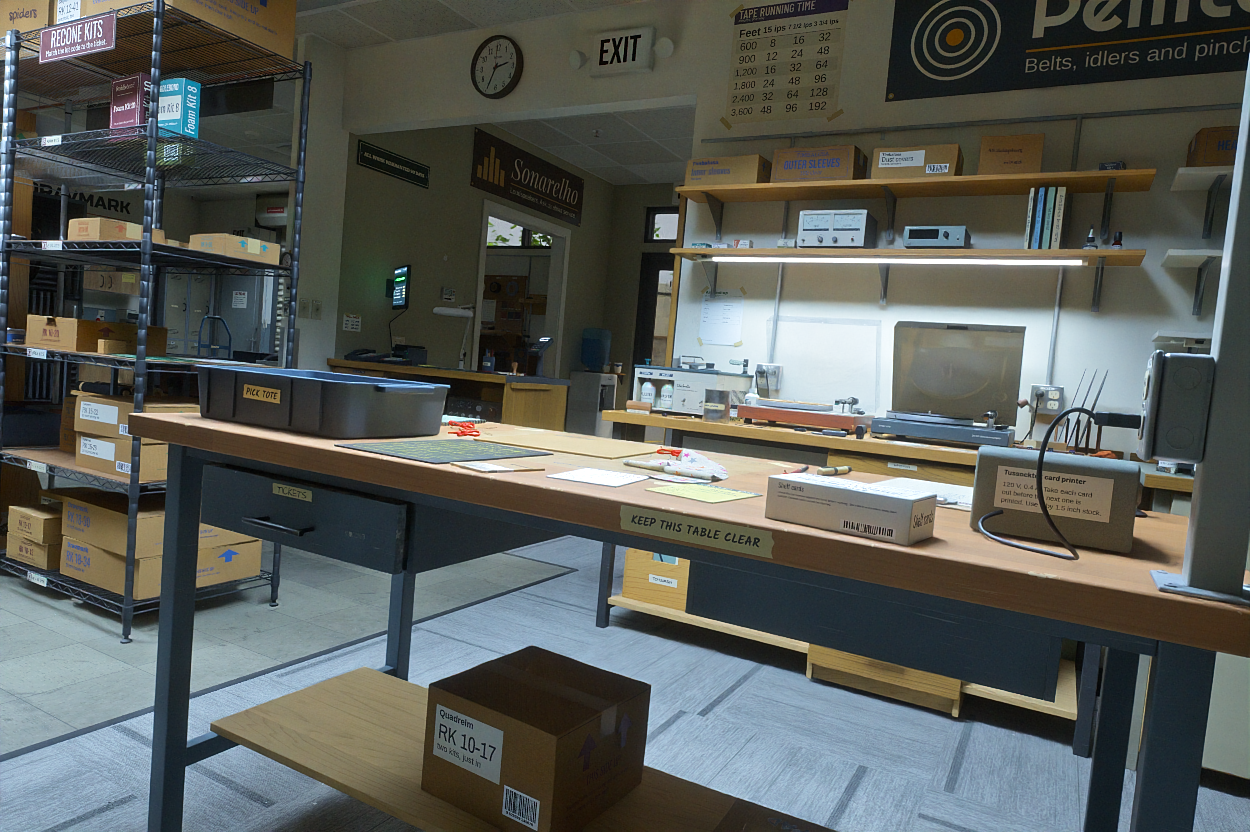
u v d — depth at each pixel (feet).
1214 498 2.421
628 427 24.747
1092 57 9.472
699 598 3.886
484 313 27.094
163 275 32.428
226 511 4.707
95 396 9.236
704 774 6.804
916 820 6.364
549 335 22.920
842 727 7.996
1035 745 7.970
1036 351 9.815
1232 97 8.863
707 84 11.879
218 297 34.143
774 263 11.407
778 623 3.696
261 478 4.553
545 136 20.126
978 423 10.137
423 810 4.640
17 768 5.987
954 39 10.210
